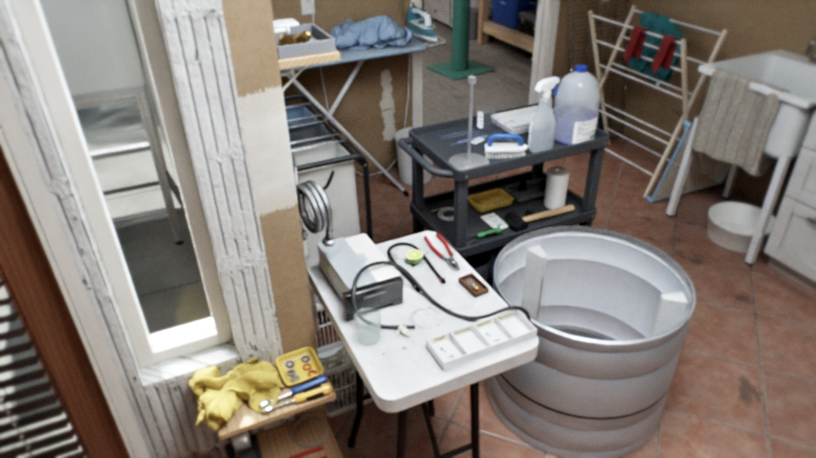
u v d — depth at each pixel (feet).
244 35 4.137
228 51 4.143
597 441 6.614
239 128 4.439
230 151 4.495
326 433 5.951
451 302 5.374
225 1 3.982
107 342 4.827
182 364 5.384
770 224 10.425
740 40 11.123
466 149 7.635
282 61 4.418
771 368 7.945
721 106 9.584
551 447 6.827
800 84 9.851
